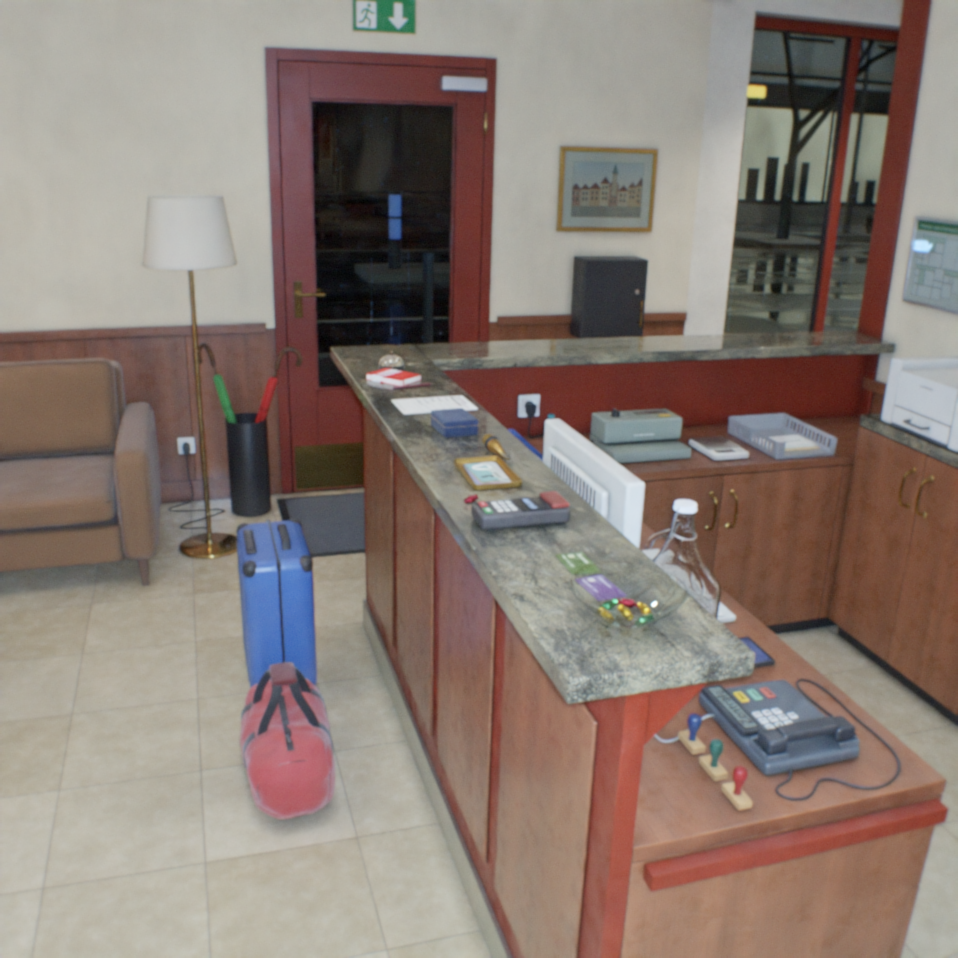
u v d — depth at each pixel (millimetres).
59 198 4221
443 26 4460
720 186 5144
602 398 3595
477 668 2110
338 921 2257
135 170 4277
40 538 3690
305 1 4251
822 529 3500
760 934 1639
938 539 3048
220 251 3792
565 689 1319
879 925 1734
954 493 2967
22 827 2520
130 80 4149
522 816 1866
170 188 4346
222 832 2539
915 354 3635
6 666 3291
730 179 5147
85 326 4434
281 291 4637
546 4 4563
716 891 1567
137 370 4570
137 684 3216
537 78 4669
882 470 3286
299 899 2320
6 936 2164
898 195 3631
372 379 2896
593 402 3590
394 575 3027
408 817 2624
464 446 2295
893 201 3661
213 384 4700
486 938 2195
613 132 4871
